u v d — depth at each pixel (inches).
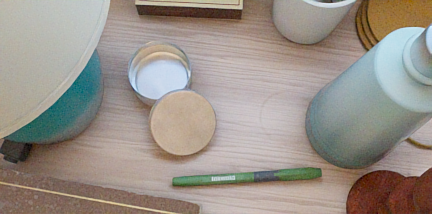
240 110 18.23
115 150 17.66
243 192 17.36
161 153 17.68
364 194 16.92
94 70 15.55
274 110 18.27
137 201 16.38
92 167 17.45
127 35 18.98
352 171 17.69
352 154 15.83
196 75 18.58
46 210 16.20
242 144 17.86
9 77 8.41
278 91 18.49
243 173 17.20
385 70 11.81
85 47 10.04
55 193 16.37
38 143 16.14
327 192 17.44
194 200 17.22
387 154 16.32
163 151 17.70
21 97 9.10
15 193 16.33
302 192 17.41
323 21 16.58
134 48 18.83
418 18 18.93
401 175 17.34
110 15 19.21
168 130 16.96
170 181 17.39
